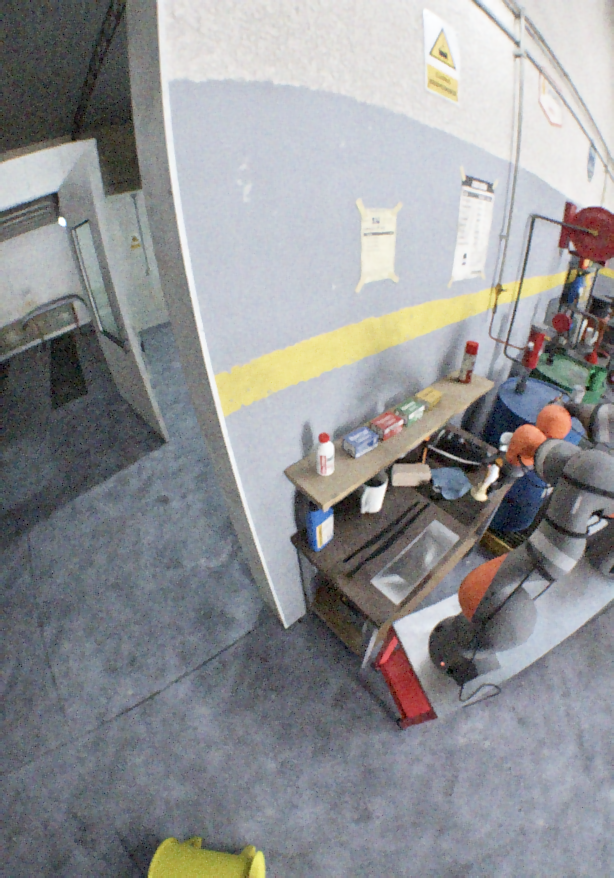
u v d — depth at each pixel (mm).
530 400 1730
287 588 1518
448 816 933
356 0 350
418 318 1142
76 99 2762
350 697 1466
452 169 852
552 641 959
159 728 1288
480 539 2127
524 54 639
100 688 1405
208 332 665
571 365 2120
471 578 799
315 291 793
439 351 1364
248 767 1178
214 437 920
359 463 1072
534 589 1134
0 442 3254
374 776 1140
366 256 834
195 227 527
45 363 5162
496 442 1813
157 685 1473
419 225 900
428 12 430
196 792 1048
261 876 703
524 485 1766
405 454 1634
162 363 4573
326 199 665
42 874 478
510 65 695
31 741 1045
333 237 737
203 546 2219
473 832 841
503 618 688
